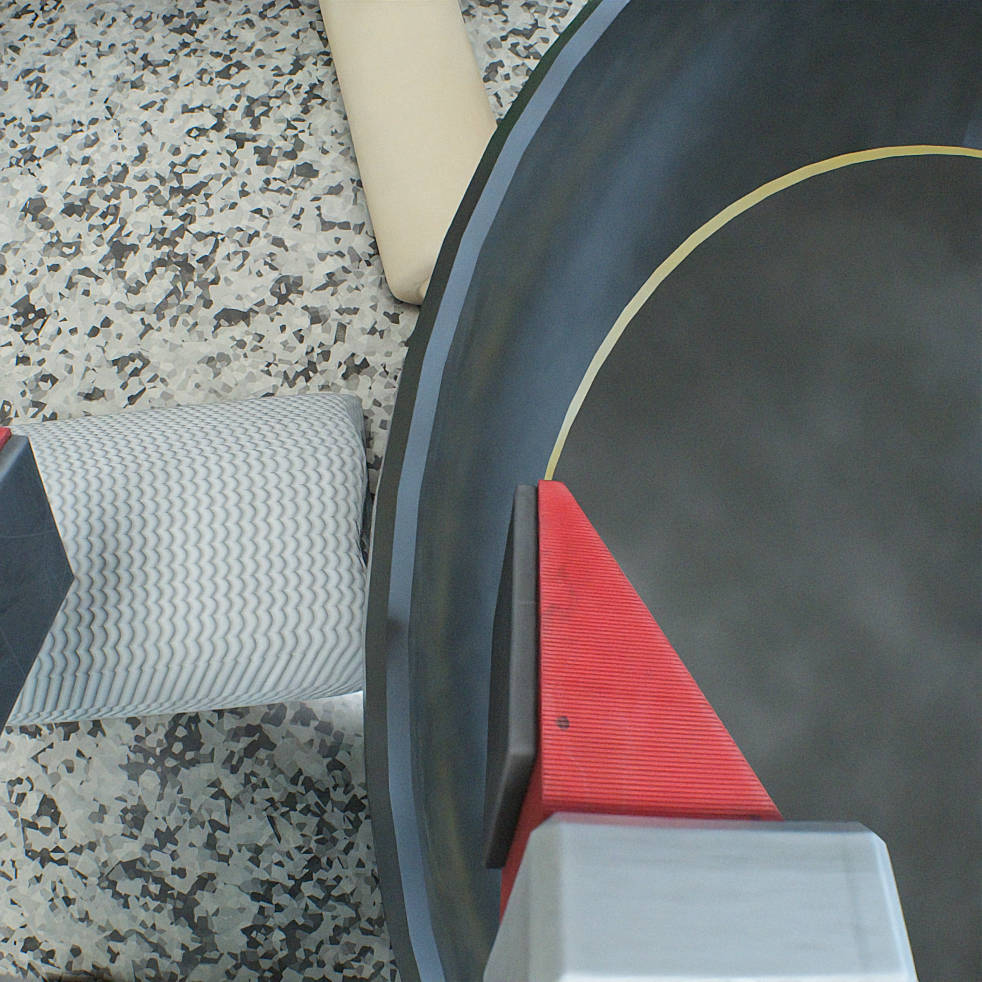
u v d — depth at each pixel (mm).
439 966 84
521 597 67
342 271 191
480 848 141
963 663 183
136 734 168
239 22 202
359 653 128
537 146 109
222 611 122
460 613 148
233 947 161
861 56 183
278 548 125
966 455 193
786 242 198
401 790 87
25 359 180
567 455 182
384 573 90
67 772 164
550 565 68
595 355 186
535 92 103
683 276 193
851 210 202
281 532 125
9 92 192
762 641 179
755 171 195
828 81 185
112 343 183
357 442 132
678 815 52
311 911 165
